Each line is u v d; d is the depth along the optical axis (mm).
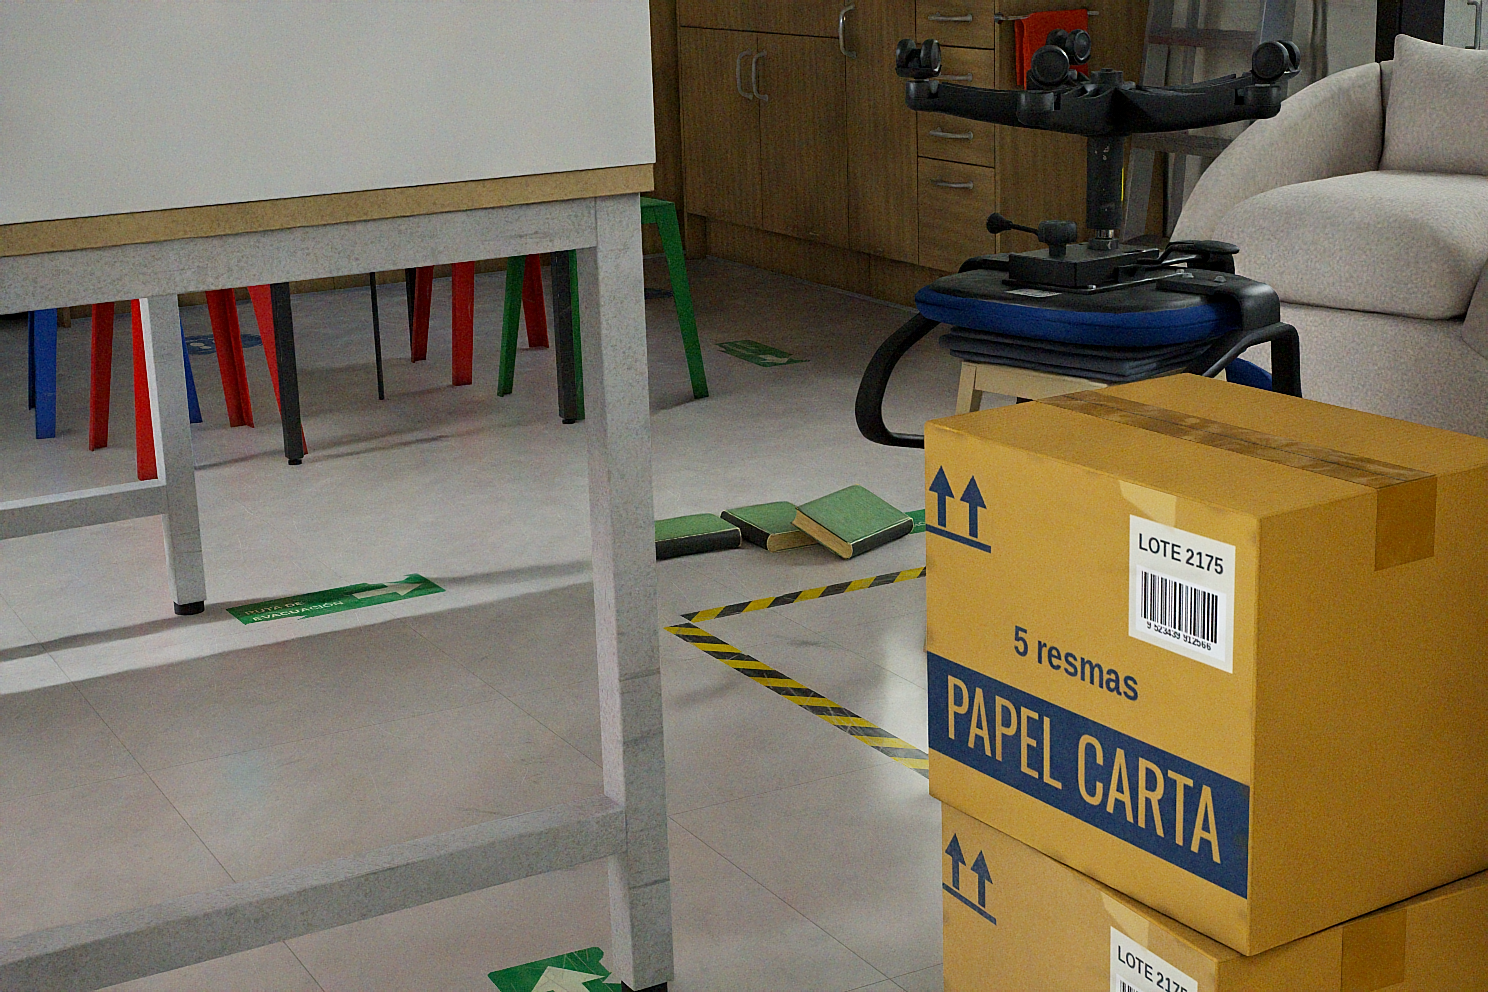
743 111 6699
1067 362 3144
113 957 2050
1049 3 5565
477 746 3096
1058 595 1377
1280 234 4553
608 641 2265
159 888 2681
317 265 2012
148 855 2775
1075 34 3443
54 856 2782
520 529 4158
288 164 1964
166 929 2070
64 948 2025
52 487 4573
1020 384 3229
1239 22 5538
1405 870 1348
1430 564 1305
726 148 6826
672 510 4253
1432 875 1363
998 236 5643
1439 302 4325
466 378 5416
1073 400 1507
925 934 2498
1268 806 1271
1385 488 1273
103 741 3162
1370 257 4403
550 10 2057
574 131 2093
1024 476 1386
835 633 3518
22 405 5347
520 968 2449
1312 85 4946
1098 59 5670
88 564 4024
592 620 3620
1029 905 1462
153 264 1939
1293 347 3149
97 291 1919
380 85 1991
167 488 3651
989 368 3269
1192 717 1293
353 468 4648
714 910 2573
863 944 2479
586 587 3795
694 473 4520
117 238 1909
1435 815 1353
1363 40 5183
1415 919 1352
